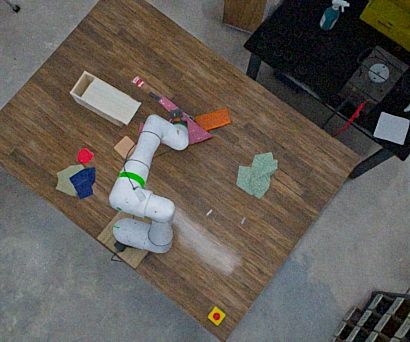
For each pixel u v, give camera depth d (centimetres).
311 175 286.6
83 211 282.1
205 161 287.8
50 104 293.5
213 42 386.0
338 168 287.4
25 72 380.5
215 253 278.1
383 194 364.9
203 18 389.5
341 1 269.8
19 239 357.7
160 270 276.3
